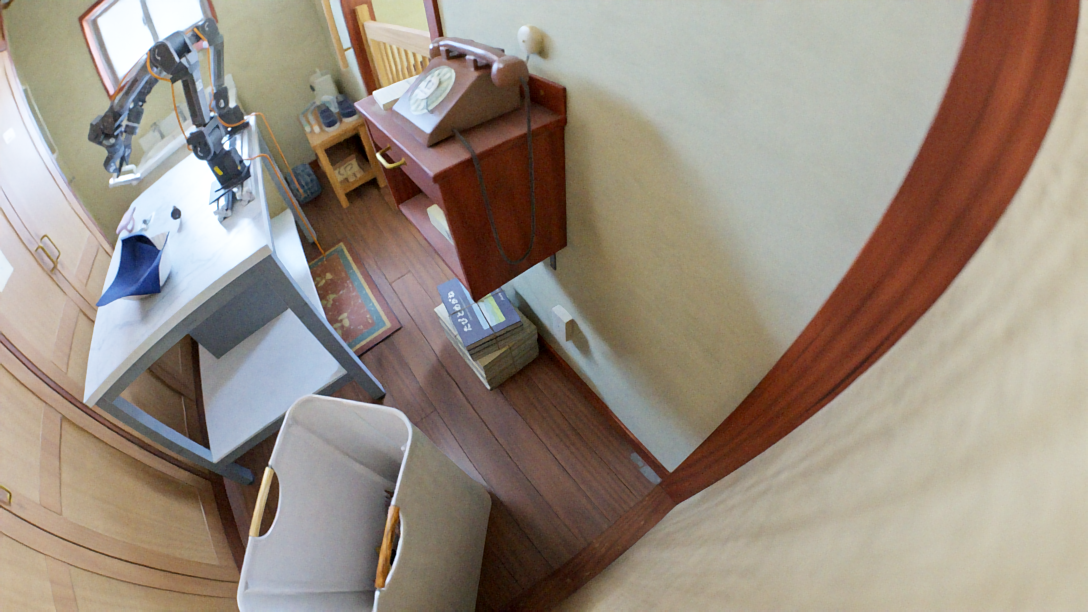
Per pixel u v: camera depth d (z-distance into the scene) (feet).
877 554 0.306
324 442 2.138
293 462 1.864
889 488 0.402
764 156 1.102
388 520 1.528
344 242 5.633
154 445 2.540
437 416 4.007
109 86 2.788
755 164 1.151
